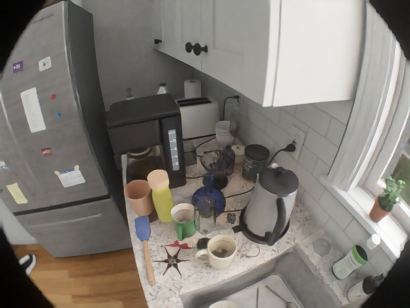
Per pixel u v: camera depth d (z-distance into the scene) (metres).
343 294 0.358
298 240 0.565
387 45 0.244
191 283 0.462
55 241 0.995
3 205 0.825
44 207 0.836
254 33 0.266
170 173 0.725
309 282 0.496
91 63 1.004
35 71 0.504
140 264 0.502
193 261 0.525
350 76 0.351
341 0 0.227
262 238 0.565
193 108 0.987
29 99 0.540
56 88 0.593
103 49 1.185
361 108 0.377
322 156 0.559
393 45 0.230
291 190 0.474
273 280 0.647
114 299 1.001
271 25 0.228
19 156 0.630
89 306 0.889
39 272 0.973
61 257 1.107
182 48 0.635
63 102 0.638
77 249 1.120
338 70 0.325
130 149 0.613
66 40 0.518
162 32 0.913
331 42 0.278
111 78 1.340
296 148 0.665
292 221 0.635
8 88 0.459
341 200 0.480
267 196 0.490
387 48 0.247
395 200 0.305
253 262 0.516
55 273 1.034
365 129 0.385
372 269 0.348
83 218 0.923
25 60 0.452
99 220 1.051
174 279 0.470
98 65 1.237
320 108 0.525
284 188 0.478
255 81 0.305
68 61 0.567
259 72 0.288
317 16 0.237
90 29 0.933
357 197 0.462
